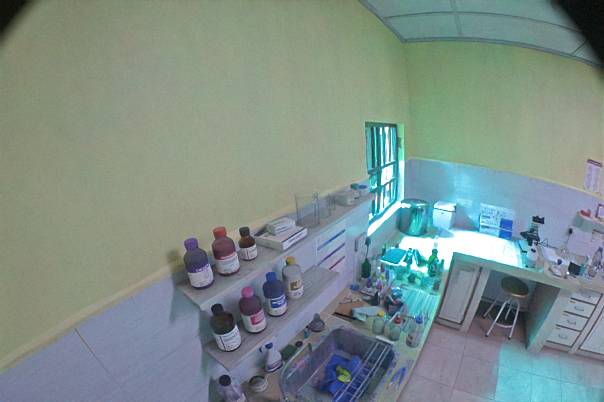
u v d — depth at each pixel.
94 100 0.364
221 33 0.541
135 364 0.563
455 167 2.001
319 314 1.322
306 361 1.056
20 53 0.158
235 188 0.751
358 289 1.482
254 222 0.846
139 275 0.559
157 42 0.418
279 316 0.869
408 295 1.353
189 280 0.656
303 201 1.031
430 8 0.983
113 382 0.504
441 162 2.083
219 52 0.563
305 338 1.169
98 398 0.461
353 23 1.037
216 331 0.683
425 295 1.323
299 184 0.988
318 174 1.075
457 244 1.810
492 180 1.777
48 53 0.220
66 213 0.384
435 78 1.737
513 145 1.497
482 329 1.879
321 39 0.876
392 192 2.299
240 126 0.705
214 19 0.503
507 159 1.594
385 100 1.539
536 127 1.248
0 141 0.206
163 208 0.582
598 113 0.629
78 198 0.401
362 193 1.236
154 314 0.601
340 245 1.355
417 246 1.879
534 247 1.432
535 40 0.758
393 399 0.782
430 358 1.770
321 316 1.305
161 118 0.511
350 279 1.582
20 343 0.290
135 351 0.562
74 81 0.305
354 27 1.054
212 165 0.667
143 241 0.555
